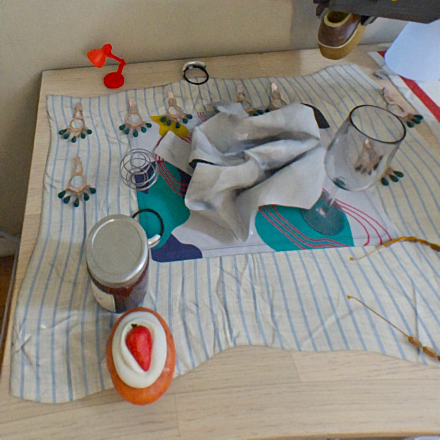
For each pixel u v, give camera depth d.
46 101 0.772
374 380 0.470
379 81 0.792
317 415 0.449
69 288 0.532
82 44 0.807
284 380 0.467
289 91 0.775
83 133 0.703
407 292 0.528
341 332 0.496
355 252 0.560
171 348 0.442
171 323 0.502
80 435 0.441
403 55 0.779
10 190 1.148
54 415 0.451
